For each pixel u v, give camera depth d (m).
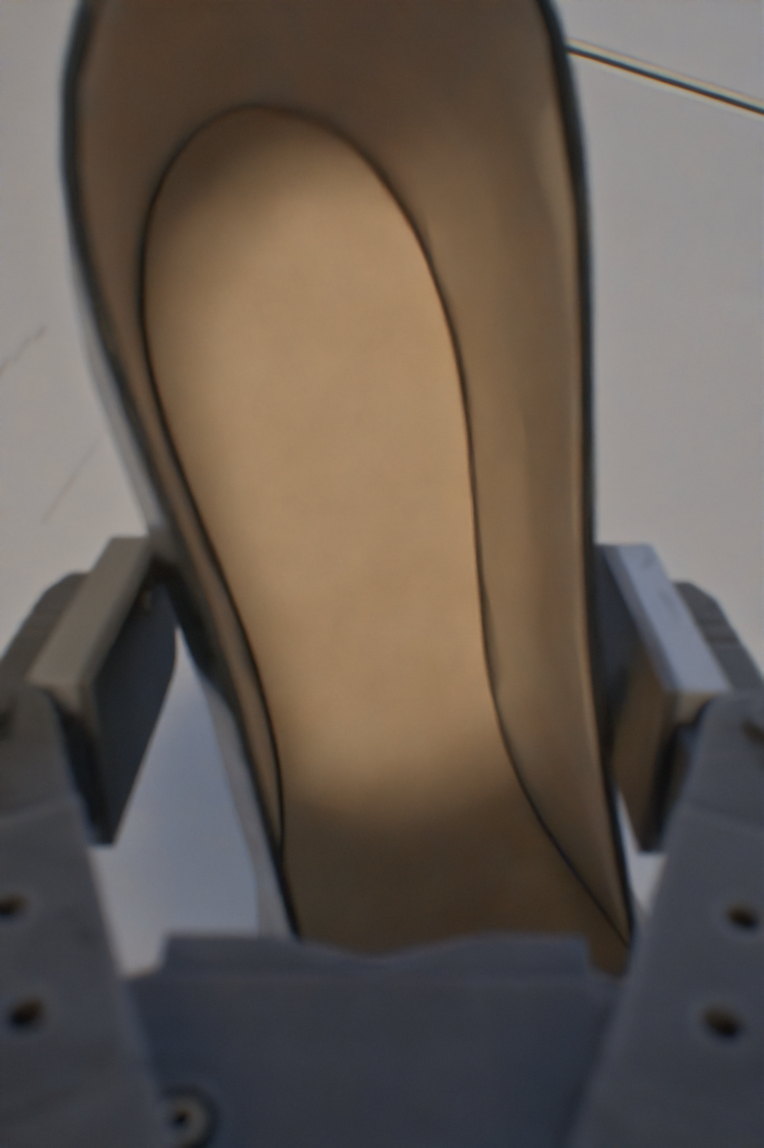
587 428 0.105
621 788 0.117
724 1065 0.056
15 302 0.253
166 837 0.247
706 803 0.083
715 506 0.257
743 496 0.258
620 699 0.117
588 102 0.262
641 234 0.260
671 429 0.258
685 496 0.257
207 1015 0.065
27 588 0.249
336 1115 0.059
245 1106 0.059
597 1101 0.051
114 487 0.252
